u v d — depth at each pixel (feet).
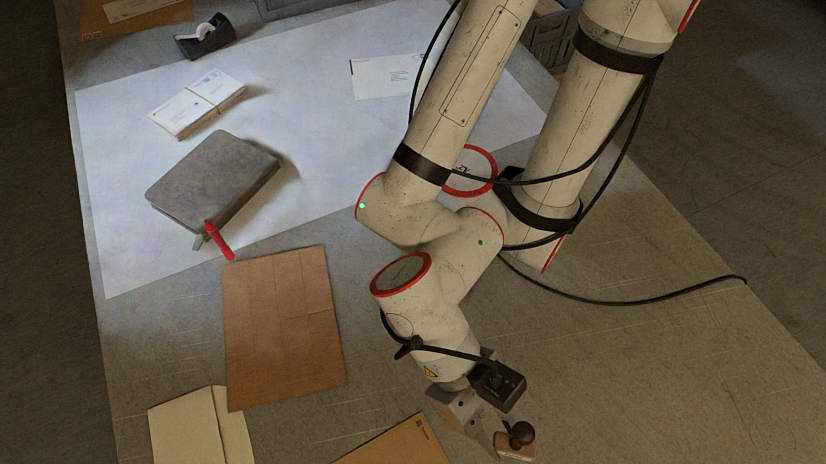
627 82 1.846
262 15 4.403
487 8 1.762
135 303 2.976
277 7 4.435
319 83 4.048
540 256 2.469
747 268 6.054
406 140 1.942
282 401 2.677
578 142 2.053
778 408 2.685
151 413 2.617
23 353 5.358
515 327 2.925
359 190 3.456
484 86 1.853
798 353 2.856
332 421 2.624
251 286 3.031
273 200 3.401
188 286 3.042
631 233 3.295
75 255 6.034
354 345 2.853
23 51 8.127
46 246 6.097
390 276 1.748
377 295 1.671
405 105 3.920
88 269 5.931
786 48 8.423
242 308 2.952
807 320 5.687
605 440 2.588
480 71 1.817
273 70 4.129
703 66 8.120
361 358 2.812
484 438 1.974
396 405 2.674
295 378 2.730
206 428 2.573
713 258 3.198
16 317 5.584
